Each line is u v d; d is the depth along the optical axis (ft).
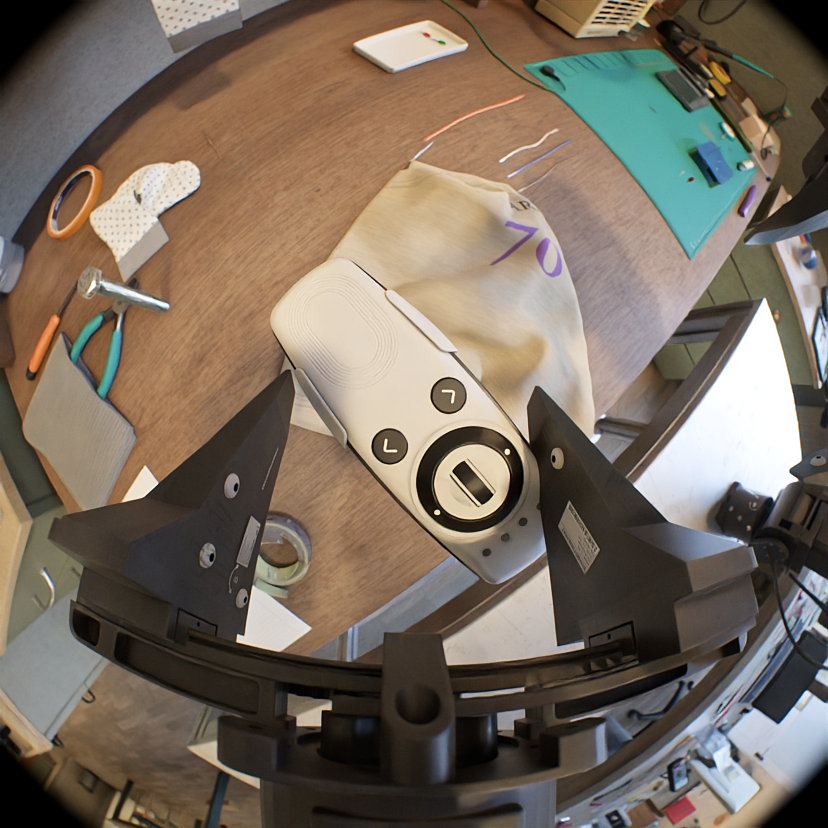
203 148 0.742
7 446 0.645
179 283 0.784
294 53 0.733
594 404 0.965
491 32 0.810
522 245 0.825
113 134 0.651
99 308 0.742
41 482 0.775
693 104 0.897
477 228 0.804
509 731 0.183
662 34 0.890
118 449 0.770
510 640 0.892
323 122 0.791
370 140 0.817
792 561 0.583
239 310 0.818
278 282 0.826
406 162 0.838
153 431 0.806
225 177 0.769
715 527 0.988
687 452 0.925
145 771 3.234
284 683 0.180
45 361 0.710
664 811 2.878
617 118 0.901
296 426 0.863
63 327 0.717
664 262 0.970
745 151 1.026
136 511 0.173
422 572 0.938
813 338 1.340
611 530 0.231
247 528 0.279
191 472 0.228
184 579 0.183
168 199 0.715
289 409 0.357
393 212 0.798
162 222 0.752
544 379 0.843
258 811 3.726
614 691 0.175
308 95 0.770
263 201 0.796
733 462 0.974
